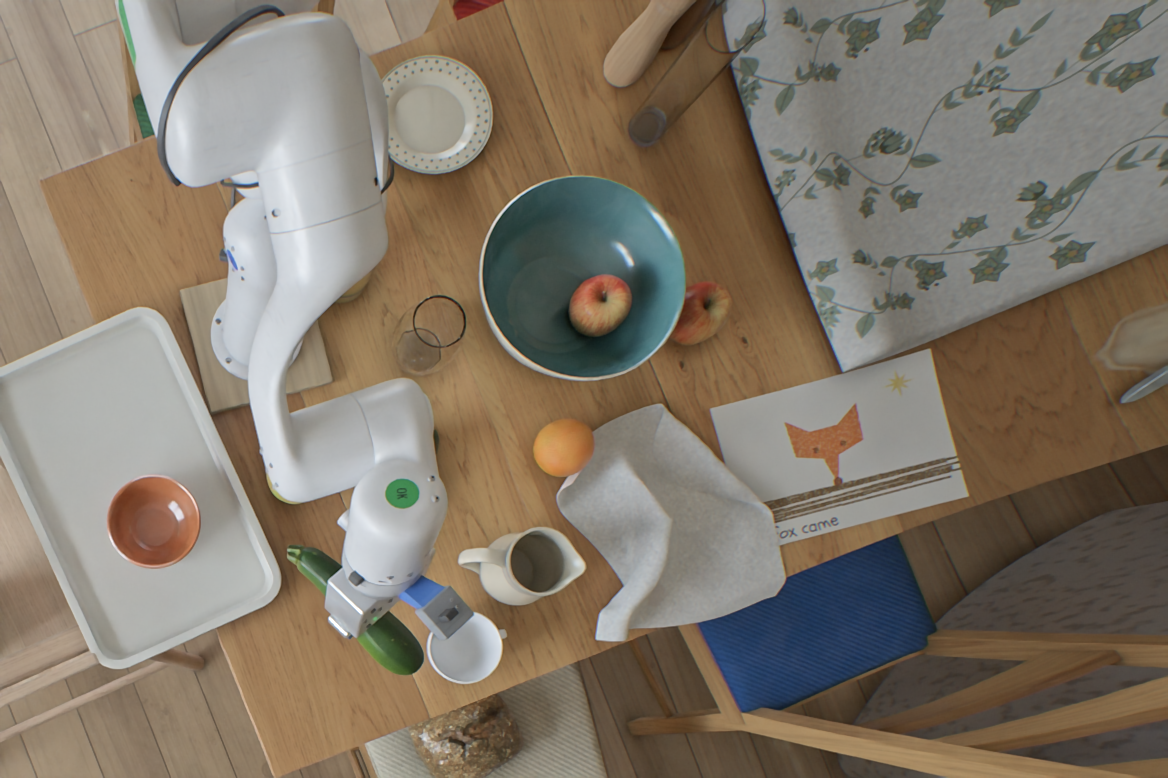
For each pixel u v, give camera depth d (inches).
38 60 76.71
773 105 45.50
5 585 52.97
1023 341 46.59
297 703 46.18
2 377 45.40
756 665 57.92
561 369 45.27
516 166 46.74
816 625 57.98
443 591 29.90
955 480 46.44
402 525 25.97
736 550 46.31
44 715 68.61
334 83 21.97
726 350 46.57
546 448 44.22
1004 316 46.61
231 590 45.74
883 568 58.05
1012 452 46.49
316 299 24.60
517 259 45.86
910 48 46.45
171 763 75.57
